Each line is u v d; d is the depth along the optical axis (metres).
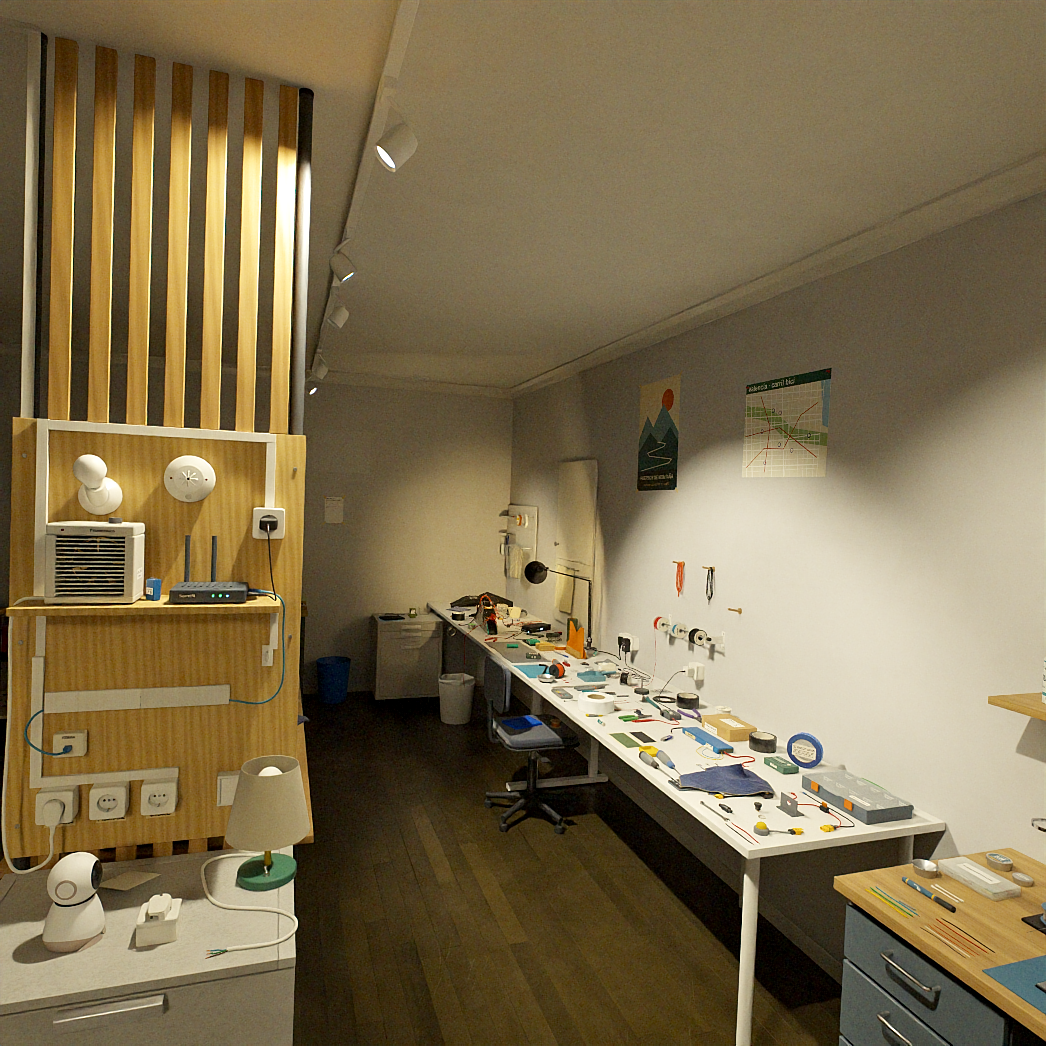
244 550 1.644
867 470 2.416
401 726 5.005
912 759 2.213
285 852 1.649
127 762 1.584
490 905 2.850
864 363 2.442
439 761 4.374
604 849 3.347
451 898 2.889
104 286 1.533
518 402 6.052
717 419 3.262
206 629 1.625
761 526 2.941
